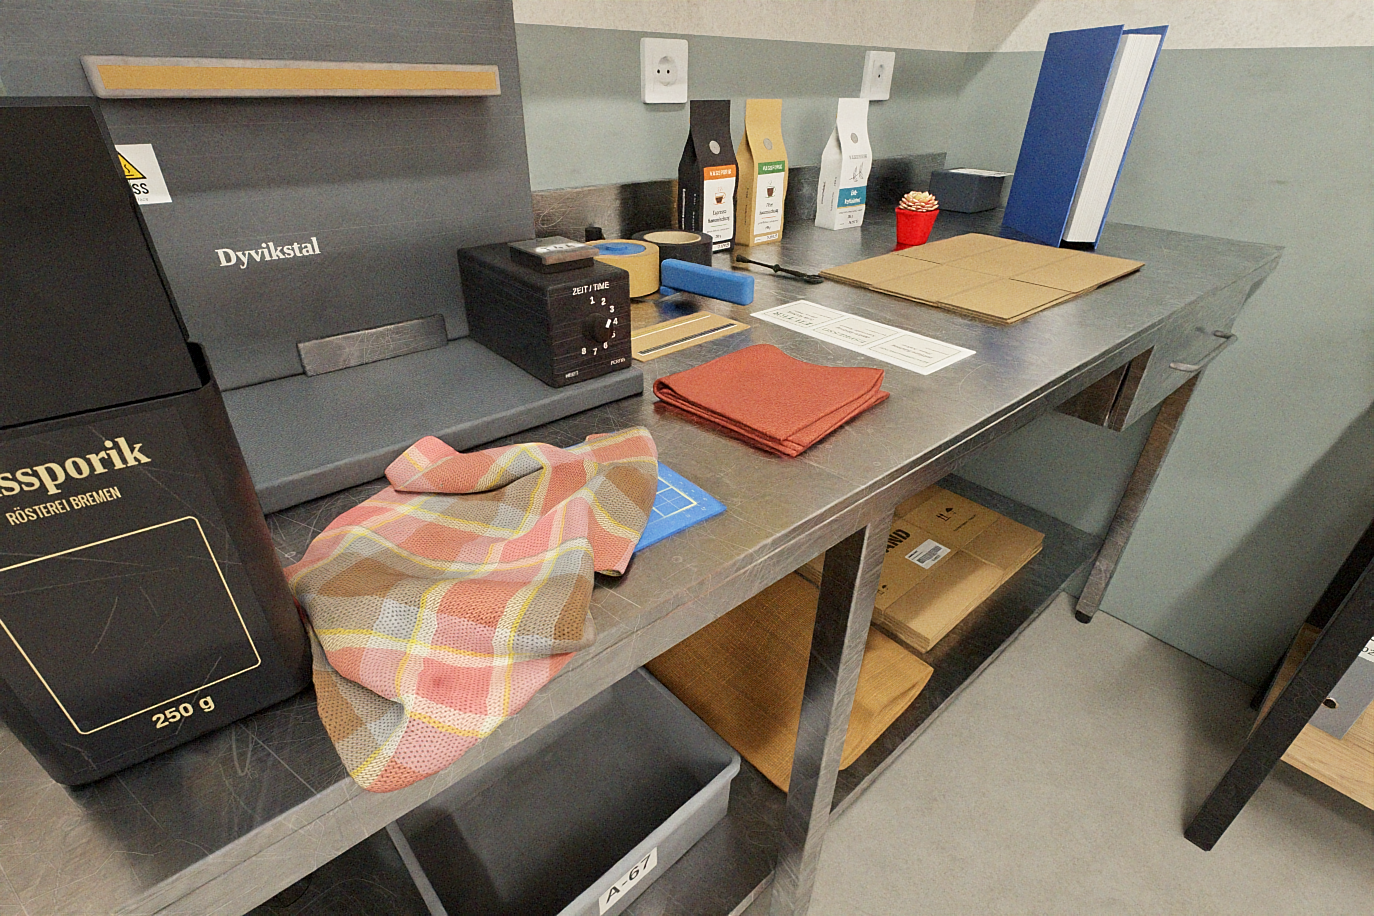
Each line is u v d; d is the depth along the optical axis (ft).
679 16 3.225
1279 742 3.244
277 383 1.763
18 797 0.829
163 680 0.832
